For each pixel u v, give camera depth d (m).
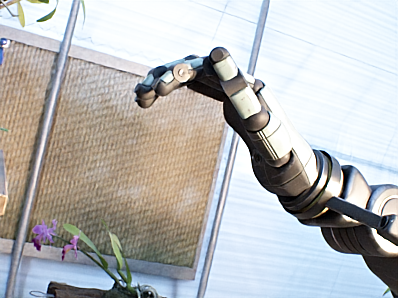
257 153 0.458
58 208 2.884
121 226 3.022
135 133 3.021
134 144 3.025
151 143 3.065
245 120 0.399
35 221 2.844
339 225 0.456
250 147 0.464
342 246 0.502
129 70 2.980
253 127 0.400
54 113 2.854
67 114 2.874
